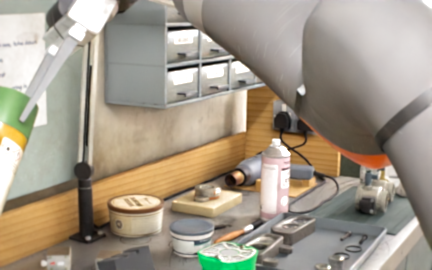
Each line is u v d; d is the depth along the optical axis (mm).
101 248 1428
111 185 1590
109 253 1319
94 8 783
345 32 571
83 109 1430
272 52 717
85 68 1411
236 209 1712
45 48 1346
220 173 2040
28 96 771
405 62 545
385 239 1501
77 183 1535
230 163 2088
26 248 1363
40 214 1391
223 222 1612
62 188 1492
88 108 1437
